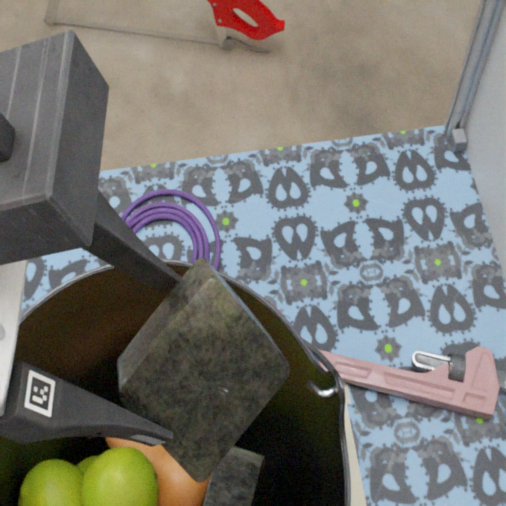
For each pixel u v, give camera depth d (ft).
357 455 2.825
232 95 6.600
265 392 1.480
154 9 7.029
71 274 3.135
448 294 3.125
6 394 1.203
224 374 1.456
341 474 2.072
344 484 2.029
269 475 2.408
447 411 2.905
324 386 2.138
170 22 6.962
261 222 3.261
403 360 2.994
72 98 0.985
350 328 3.050
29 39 6.842
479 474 2.801
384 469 2.803
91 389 2.566
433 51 6.862
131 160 6.281
